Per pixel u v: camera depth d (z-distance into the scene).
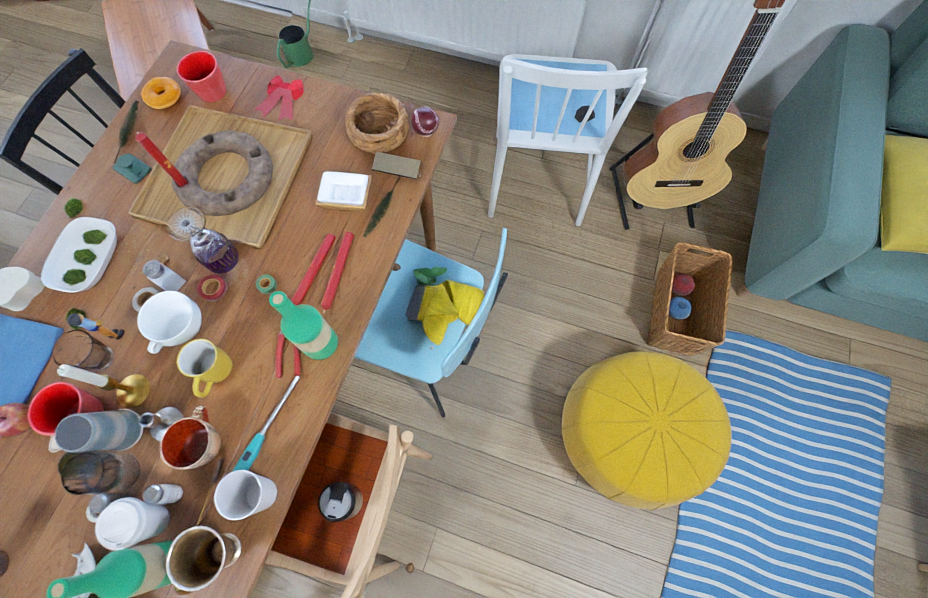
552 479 1.748
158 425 1.067
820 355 1.878
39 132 2.347
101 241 1.278
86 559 0.981
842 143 1.508
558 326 1.946
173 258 1.267
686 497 1.431
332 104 1.428
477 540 1.686
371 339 1.479
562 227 2.098
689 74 1.999
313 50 2.483
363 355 1.462
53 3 2.648
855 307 1.694
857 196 1.436
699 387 1.515
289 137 1.382
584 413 1.513
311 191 1.327
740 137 1.709
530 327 1.947
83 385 1.156
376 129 1.386
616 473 1.444
